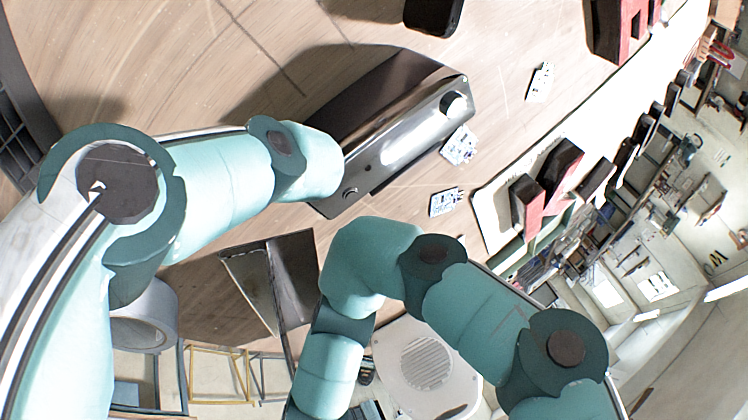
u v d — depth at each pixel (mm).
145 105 108
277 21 113
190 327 272
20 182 63
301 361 65
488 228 390
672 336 1899
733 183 1046
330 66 145
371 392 3198
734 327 878
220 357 1787
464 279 50
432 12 109
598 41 191
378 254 63
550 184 321
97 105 89
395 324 512
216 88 124
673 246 2441
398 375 453
